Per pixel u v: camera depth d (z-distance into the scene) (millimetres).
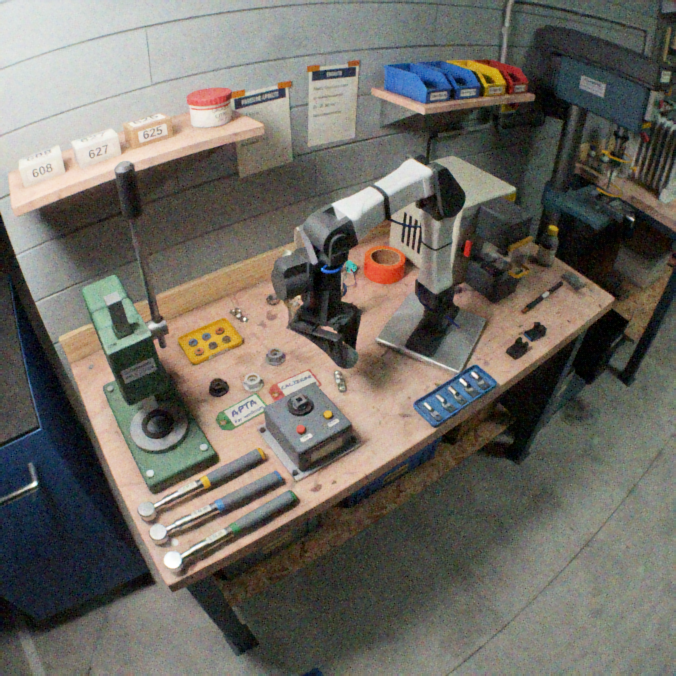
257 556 1368
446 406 1034
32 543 1038
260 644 1387
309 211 1330
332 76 1100
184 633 1396
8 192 813
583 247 2653
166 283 1192
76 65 750
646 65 1118
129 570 1364
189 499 876
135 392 808
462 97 1142
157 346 1169
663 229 1740
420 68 1144
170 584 751
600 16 1482
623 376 2209
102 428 986
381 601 1505
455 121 1437
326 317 891
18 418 882
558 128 1794
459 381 1077
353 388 1081
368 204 814
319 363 1134
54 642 1301
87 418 2042
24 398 922
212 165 1074
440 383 1091
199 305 1271
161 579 1536
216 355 1142
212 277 1243
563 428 2020
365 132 1270
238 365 1127
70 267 1002
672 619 1314
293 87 1065
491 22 1255
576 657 1285
